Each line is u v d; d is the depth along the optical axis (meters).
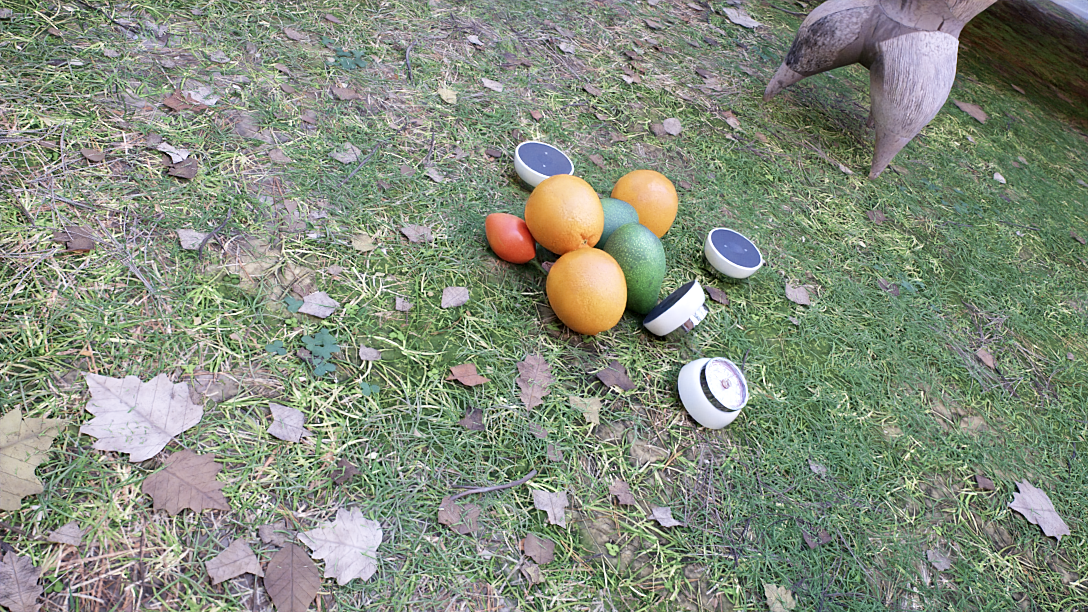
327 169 0.912
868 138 1.526
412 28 1.197
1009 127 1.857
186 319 0.708
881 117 1.348
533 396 0.789
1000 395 1.089
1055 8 2.970
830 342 1.032
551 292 0.849
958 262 1.312
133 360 0.664
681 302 0.877
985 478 0.955
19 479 0.567
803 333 1.028
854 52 1.340
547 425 0.774
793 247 1.162
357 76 1.062
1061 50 2.557
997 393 1.088
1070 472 1.025
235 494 0.617
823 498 0.838
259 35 1.042
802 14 1.880
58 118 0.819
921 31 1.292
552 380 0.814
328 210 0.865
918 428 0.975
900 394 1.011
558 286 0.840
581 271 0.831
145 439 0.621
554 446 0.760
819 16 1.360
